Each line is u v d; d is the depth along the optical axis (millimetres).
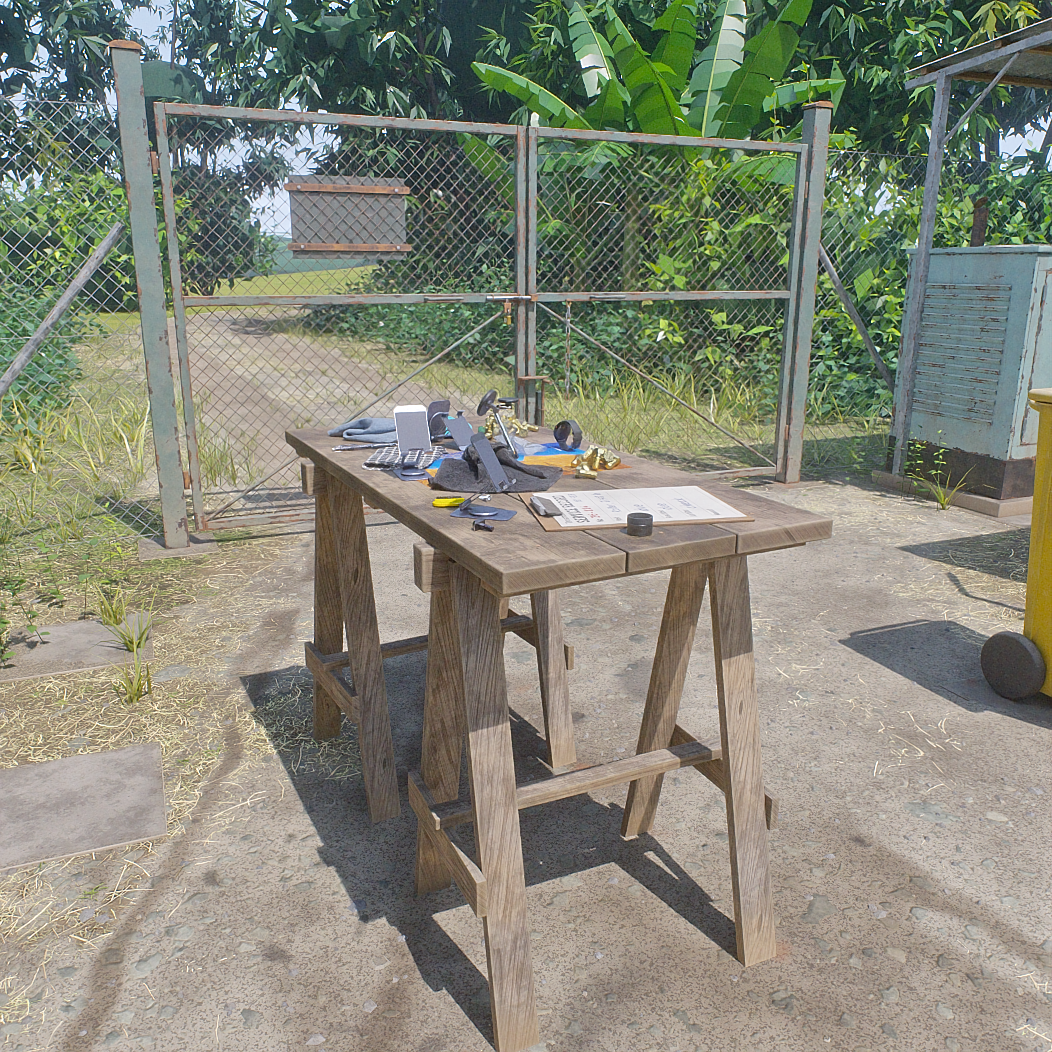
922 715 2534
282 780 2206
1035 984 1584
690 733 1835
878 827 2027
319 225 3928
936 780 2213
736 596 1591
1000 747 2366
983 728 2463
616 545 1296
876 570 3747
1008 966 1624
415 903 1781
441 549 1367
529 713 2540
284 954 1648
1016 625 3174
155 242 3668
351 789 2169
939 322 4783
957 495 4730
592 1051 1446
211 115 3632
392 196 4015
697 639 3048
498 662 1415
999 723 2486
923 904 1782
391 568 3757
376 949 1661
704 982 1586
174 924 1723
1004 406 4475
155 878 1852
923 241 4768
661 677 1793
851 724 2483
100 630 2830
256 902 1783
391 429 2074
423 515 1448
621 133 4310
